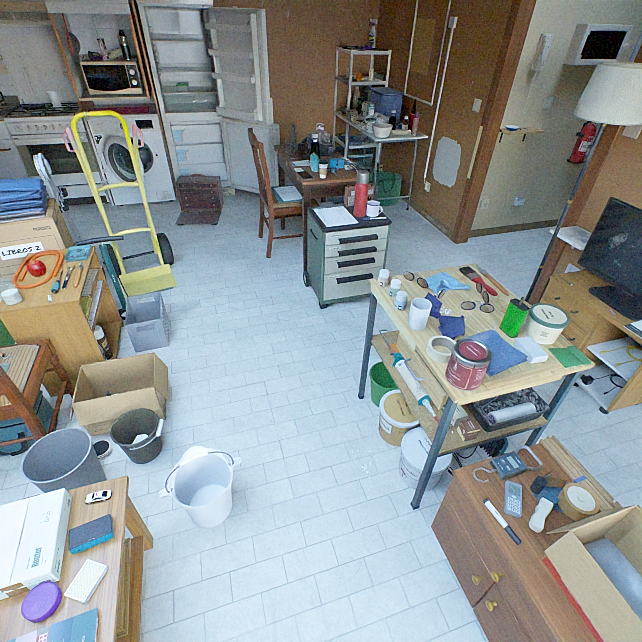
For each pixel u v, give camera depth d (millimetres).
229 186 4225
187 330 2512
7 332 2305
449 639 1307
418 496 1574
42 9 3063
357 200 2408
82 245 2132
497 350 1319
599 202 2208
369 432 1940
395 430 1791
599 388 2107
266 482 1722
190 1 3175
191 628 1313
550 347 1352
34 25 3453
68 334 1871
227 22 3206
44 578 1024
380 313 2704
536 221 3797
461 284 1637
